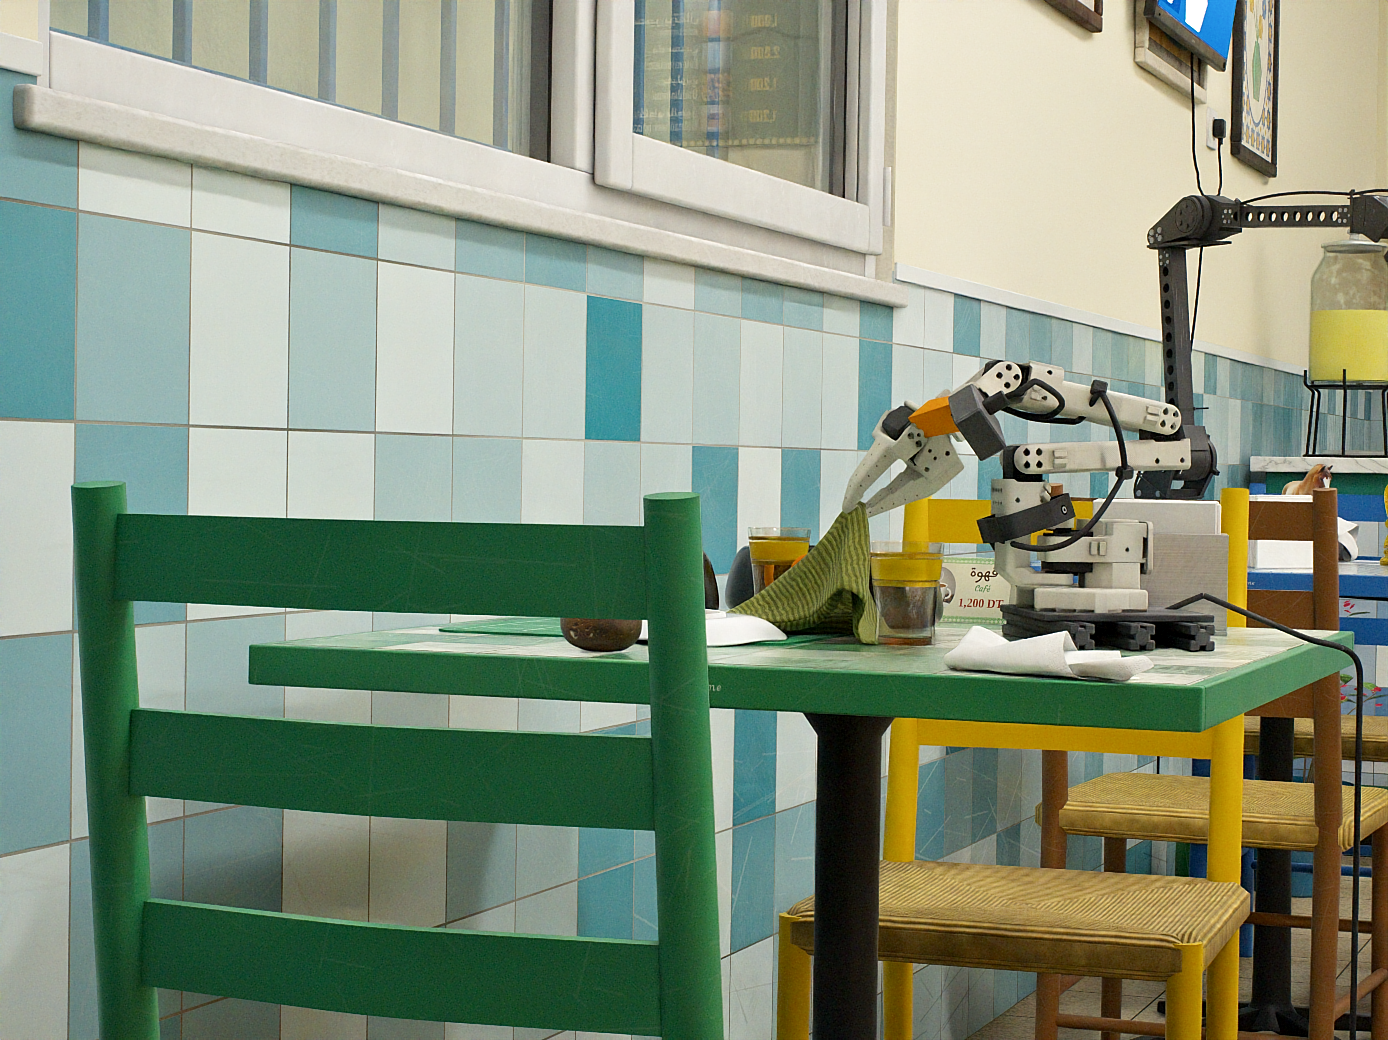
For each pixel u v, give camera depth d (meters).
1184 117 5.579
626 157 2.862
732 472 3.170
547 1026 1.435
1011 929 2.533
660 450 2.961
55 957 1.924
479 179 2.586
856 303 3.589
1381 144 8.315
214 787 1.491
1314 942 3.355
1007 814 4.377
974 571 2.418
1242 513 2.863
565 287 2.717
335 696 2.295
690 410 3.041
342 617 2.303
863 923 2.165
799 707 1.829
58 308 1.910
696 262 3.012
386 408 2.369
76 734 1.942
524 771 1.420
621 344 2.853
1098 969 2.503
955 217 4.019
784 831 3.369
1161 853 5.528
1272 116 6.486
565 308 2.718
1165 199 5.421
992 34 4.187
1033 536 2.953
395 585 1.420
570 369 2.733
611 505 2.838
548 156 2.801
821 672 1.823
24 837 1.886
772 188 3.285
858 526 2.113
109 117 1.937
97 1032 1.975
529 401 2.643
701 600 1.382
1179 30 5.249
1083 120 4.757
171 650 2.056
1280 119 6.678
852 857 2.161
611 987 1.426
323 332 2.262
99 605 1.502
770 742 3.314
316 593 1.437
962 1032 4.154
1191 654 2.034
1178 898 2.723
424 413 2.436
